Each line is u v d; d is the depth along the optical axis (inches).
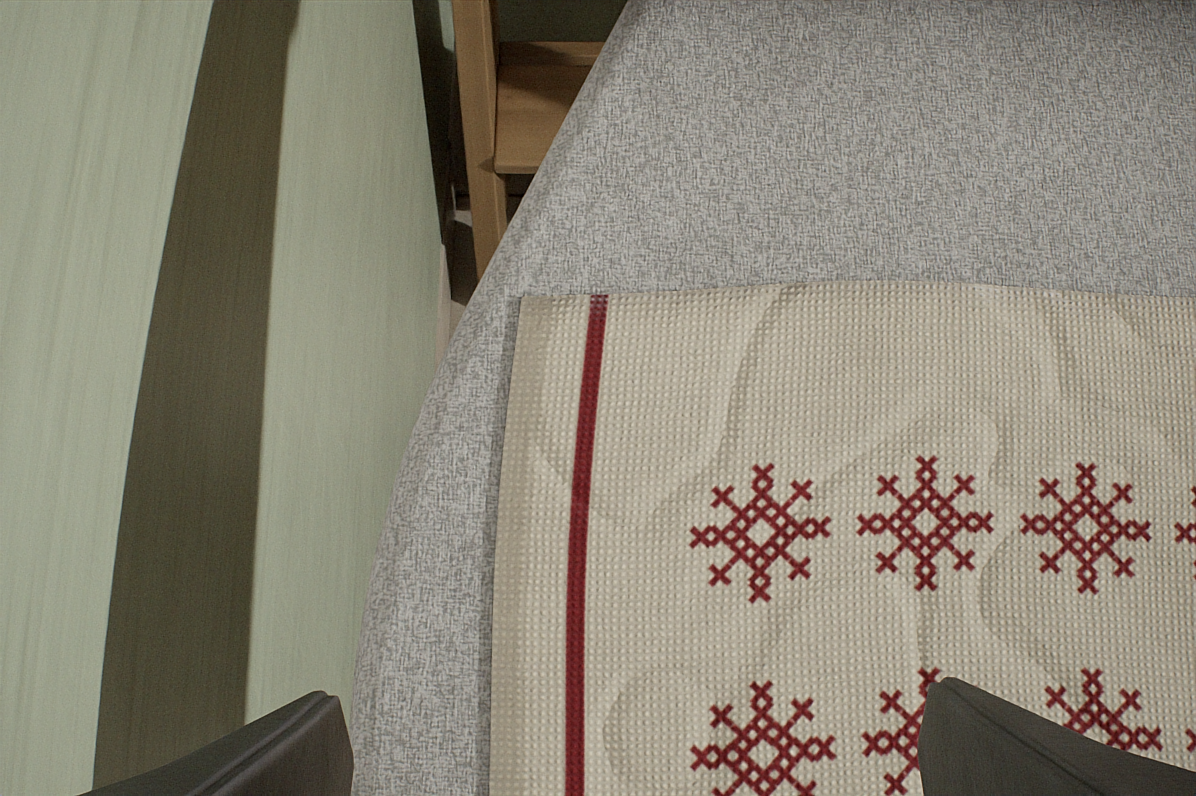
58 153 14.27
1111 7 17.84
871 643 14.99
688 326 16.20
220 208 20.95
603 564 15.26
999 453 15.70
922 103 17.28
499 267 16.57
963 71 17.45
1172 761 14.53
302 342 27.27
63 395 14.63
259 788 4.78
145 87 17.11
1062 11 17.80
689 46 17.54
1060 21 17.75
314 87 27.79
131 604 16.94
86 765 15.20
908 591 15.18
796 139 17.09
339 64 30.44
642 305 16.29
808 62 17.47
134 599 17.06
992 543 15.36
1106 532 15.40
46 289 14.08
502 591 15.16
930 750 5.97
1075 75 17.46
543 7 53.00
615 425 15.80
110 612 16.15
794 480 15.59
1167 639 14.99
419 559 15.31
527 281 16.43
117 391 16.41
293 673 26.54
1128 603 15.13
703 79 17.37
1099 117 17.25
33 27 13.39
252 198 22.95
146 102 17.18
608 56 17.58
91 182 15.32
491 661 14.94
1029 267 16.53
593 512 15.46
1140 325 16.24
